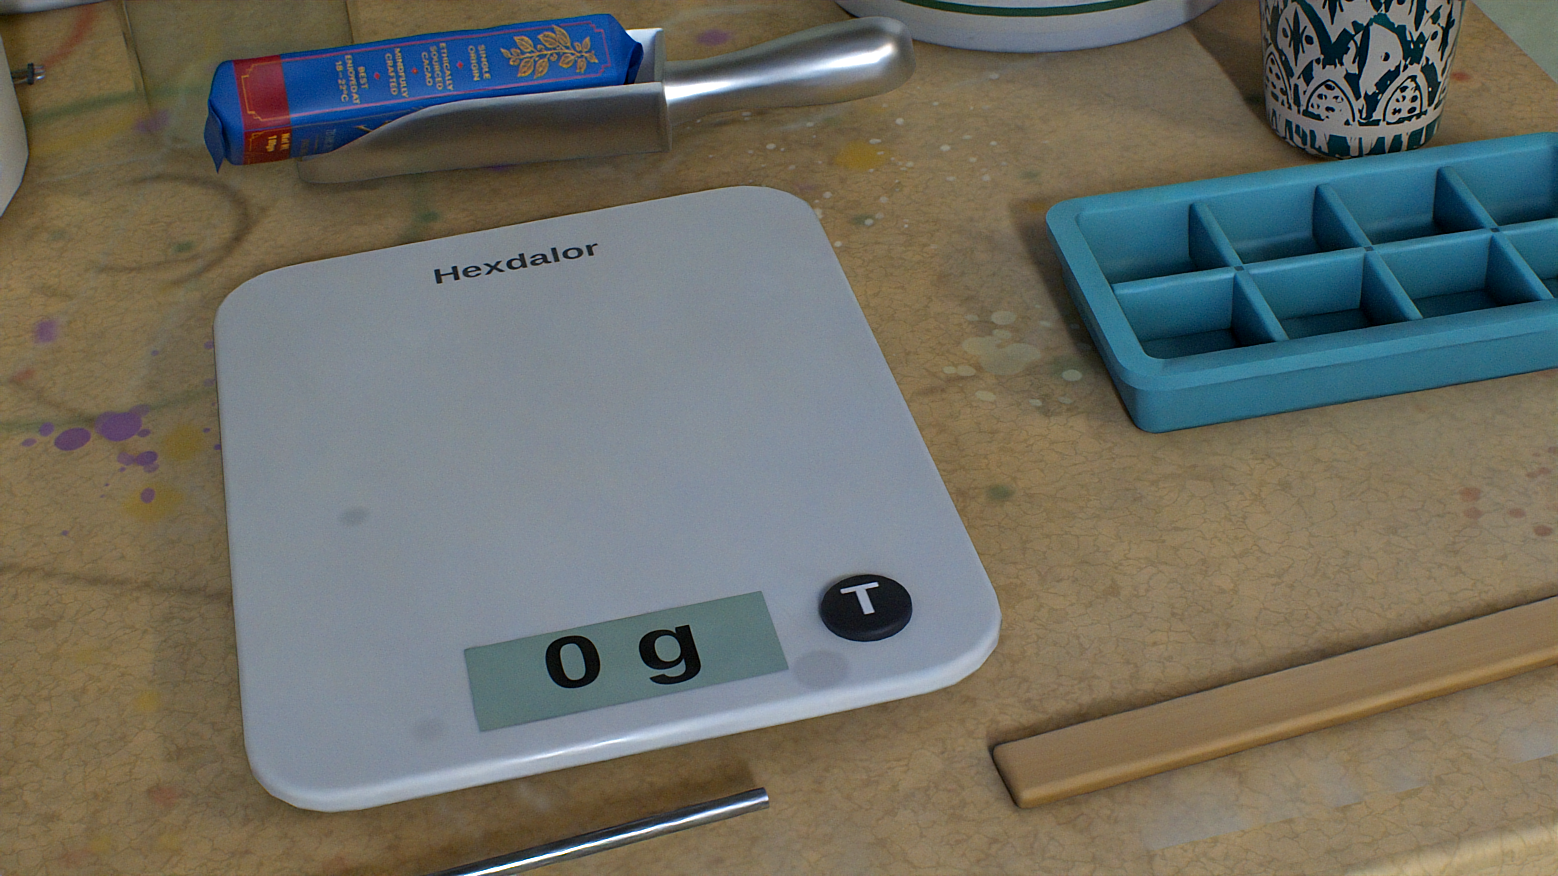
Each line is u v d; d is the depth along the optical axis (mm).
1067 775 454
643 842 454
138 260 633
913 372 570
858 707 461
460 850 455
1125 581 505
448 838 458
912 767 465
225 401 547
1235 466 533
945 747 469
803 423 526
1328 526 515
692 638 472
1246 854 441
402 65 621
